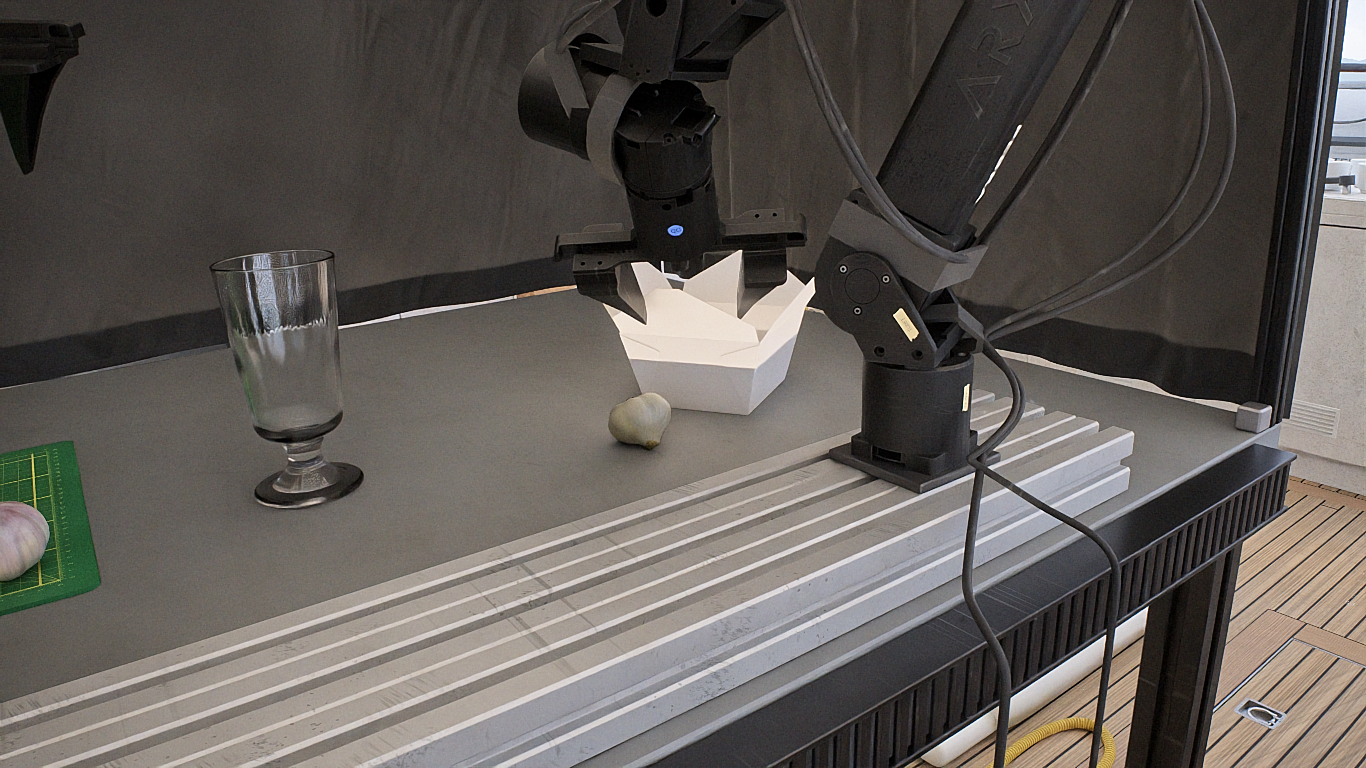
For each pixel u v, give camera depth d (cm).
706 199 57.6
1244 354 70.9
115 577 51.4
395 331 106.4
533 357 93.3
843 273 48.0
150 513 59.8
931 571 46.7
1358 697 173.1
